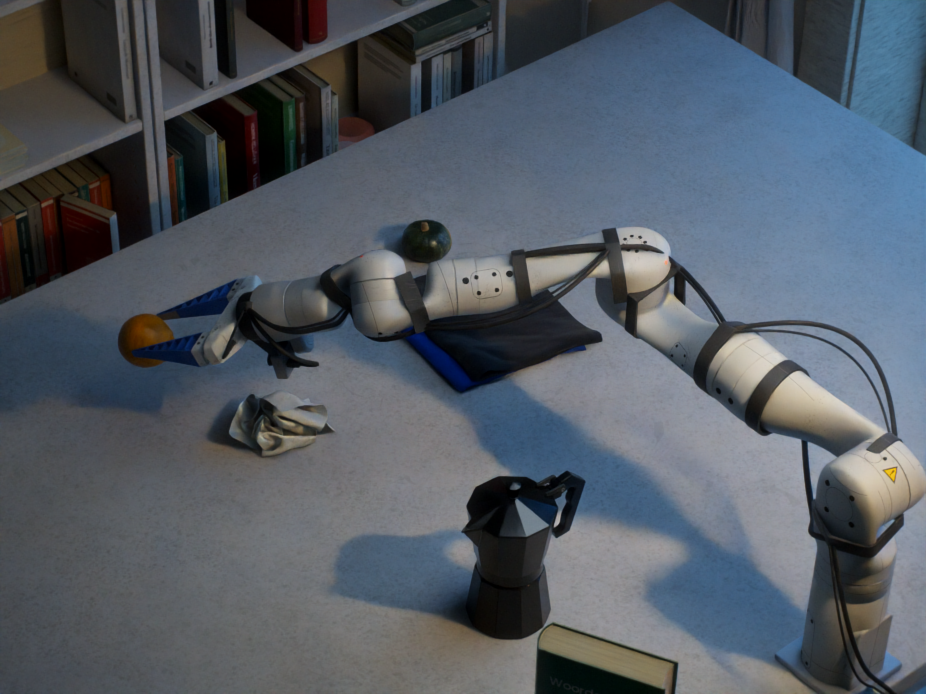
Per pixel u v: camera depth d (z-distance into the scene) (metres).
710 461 3.197
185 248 3.531
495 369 3.289
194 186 3.991
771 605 2.994
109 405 3.260
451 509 3.116
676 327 2.917
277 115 3.997
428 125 3.786
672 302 2.965
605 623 2.965
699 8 4.414
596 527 3.096
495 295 2.917
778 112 3.833
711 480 3.168
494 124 3.792
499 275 2.915
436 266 2.924
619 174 3.695
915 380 3.332
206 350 2.993
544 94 3.860
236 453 3.191
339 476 3.160
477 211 3.615
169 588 2.997
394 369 3.329
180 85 3.841
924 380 3.333
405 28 4.102
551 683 2.655
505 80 3.889
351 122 4.274
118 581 3.005
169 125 3.972
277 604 2.980
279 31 3.934
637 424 3.251
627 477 3.169
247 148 3.963
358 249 3.537
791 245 3.565
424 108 4.226
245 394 3.283
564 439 3.225
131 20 3.651
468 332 3.367
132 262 3.503
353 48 4.302
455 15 4.137
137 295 3.444
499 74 4.268
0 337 3.366
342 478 3.157
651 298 2.934
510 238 3.565
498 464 3.184
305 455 3.190
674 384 3.316
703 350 2.841
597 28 4.682
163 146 3.818
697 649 2.935
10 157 3.637
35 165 3.666
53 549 3.046
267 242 3.546
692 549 3.068
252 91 4.031
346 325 3.401
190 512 3.103
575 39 4.745
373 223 3.587
